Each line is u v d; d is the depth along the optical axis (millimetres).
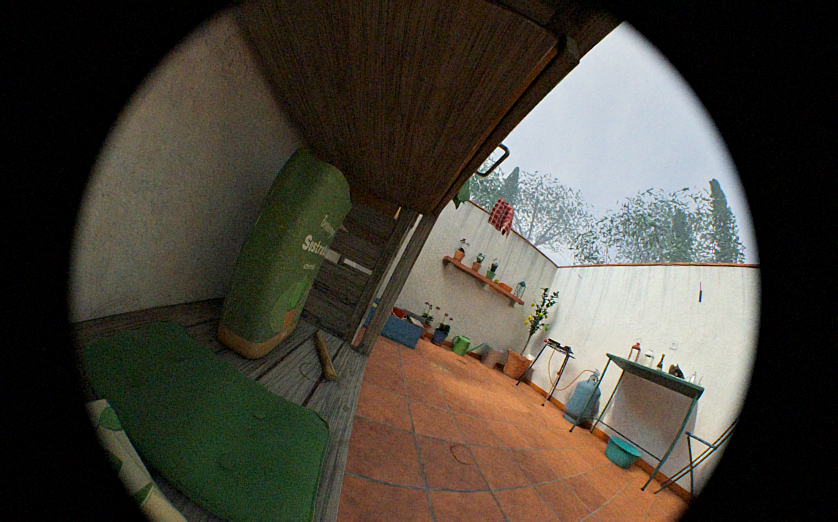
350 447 418
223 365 192
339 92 194
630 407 916
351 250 661
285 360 354
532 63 75
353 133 304
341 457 207
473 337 2646
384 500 291
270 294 277
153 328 125
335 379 389
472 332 2637
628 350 1197
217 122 148
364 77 158
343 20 65
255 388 205
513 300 2595
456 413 875
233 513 50
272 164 365
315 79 165
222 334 253
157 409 65
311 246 346
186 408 97
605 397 1230
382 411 655
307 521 86
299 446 165
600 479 448
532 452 680
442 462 493
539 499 361
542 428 1010
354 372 471
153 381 83
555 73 76
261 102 202
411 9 52
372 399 703
